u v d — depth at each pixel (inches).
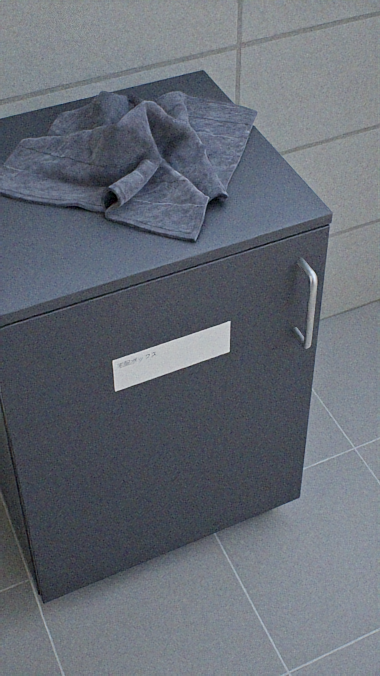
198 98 51.27
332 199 65.43
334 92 59.70
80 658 52.79
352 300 73.11
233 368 47.79
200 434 49.87
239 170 46.68
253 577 56.49
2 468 52.93
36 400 42.99
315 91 58.98
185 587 56.02
